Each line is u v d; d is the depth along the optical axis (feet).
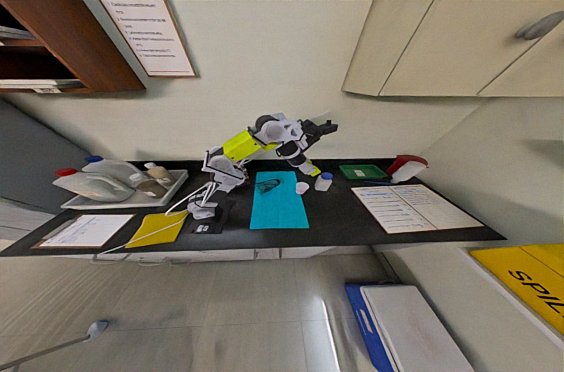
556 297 0.942
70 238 1.502
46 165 1.828
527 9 0.686
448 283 2.220
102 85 1.132
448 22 0.715
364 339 2.504
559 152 1.331
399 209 1.850
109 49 1.189
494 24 0.726
